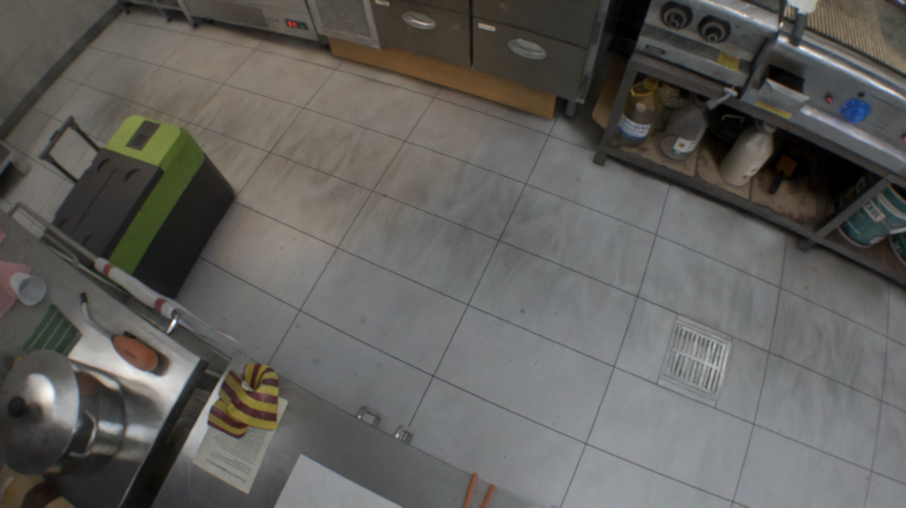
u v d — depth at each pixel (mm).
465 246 1864
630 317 1713
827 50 1095
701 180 1809
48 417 619
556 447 1532
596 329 1699
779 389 1558
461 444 1552
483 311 1750
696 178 1813
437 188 1983
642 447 1513
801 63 1158
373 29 2007
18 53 2218
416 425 1585
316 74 2323
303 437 747
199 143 2173
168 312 862
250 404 700
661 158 1855
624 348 1664
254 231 1937
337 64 2346
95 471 708
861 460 1412
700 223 1865
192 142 1650
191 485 713
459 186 1983
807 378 1565
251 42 2484
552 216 1905
